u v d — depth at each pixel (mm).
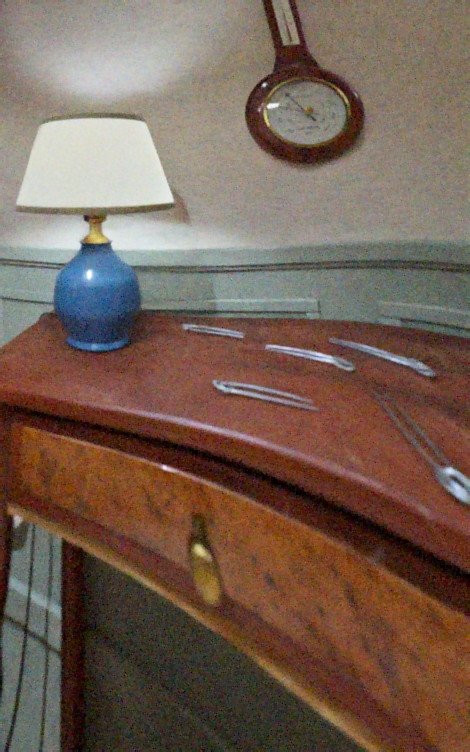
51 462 428
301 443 361
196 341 586
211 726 602
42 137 679
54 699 658
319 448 358
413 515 327
